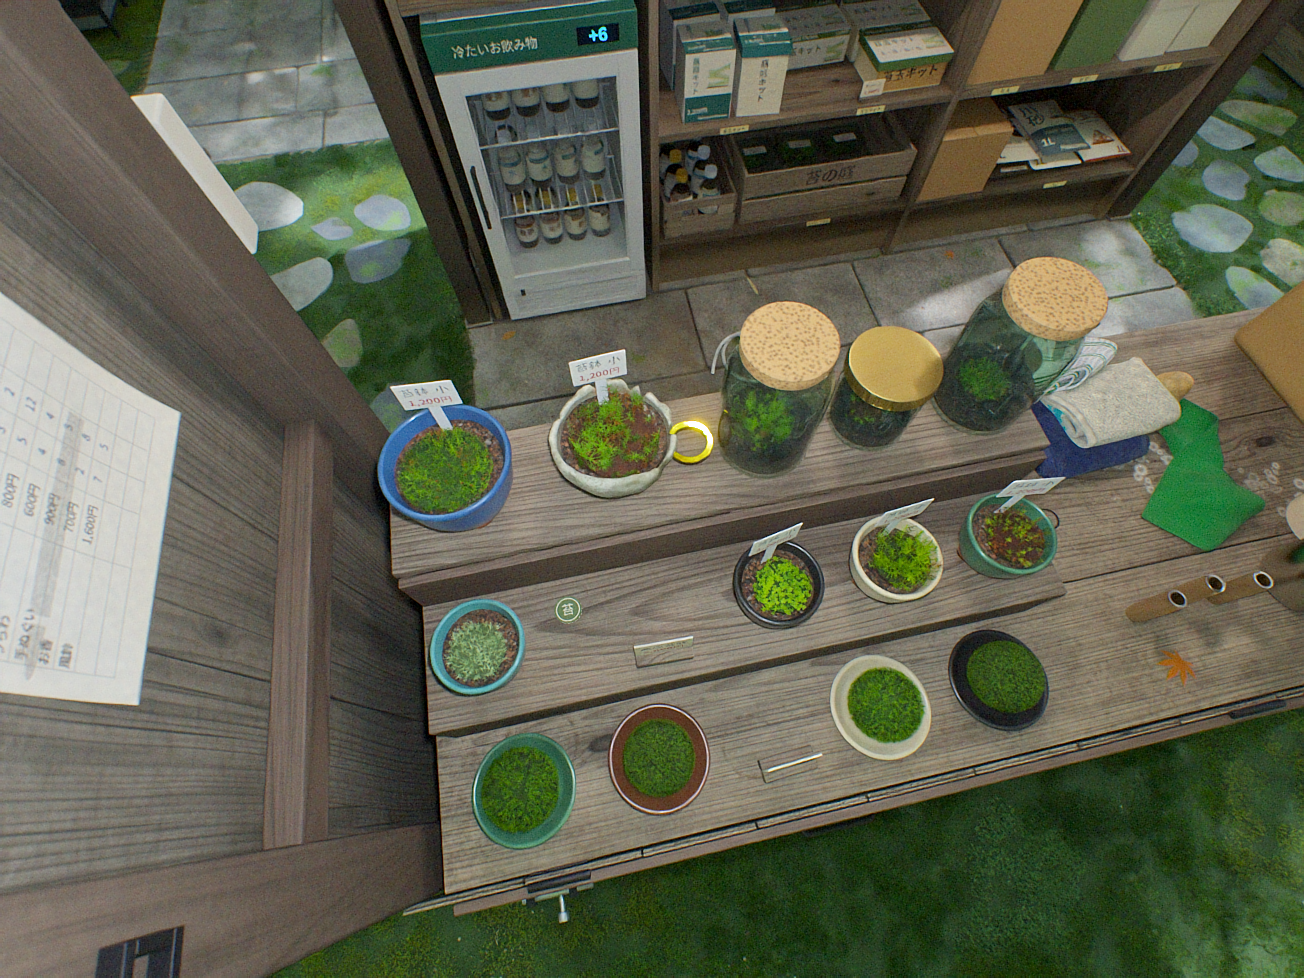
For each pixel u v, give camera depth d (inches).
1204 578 27.65
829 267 83.24
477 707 24.73
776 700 28.01
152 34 106.61
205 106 98.35
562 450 23.18
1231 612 29.66
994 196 80.78
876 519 25.45
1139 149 78.75
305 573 22.35
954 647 28.12
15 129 13.97
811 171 70.92
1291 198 88.47
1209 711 27.75
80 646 13.85
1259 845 54.10
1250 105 97.42
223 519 19.94
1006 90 65.60
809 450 25.89
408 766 30.93
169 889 12.54
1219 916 51.90
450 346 77.60
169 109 17.65
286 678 20.78
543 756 25.30
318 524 23.77
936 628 28.49
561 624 26.15
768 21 58.93
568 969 50.50
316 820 19.76
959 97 65.19
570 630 26.04
